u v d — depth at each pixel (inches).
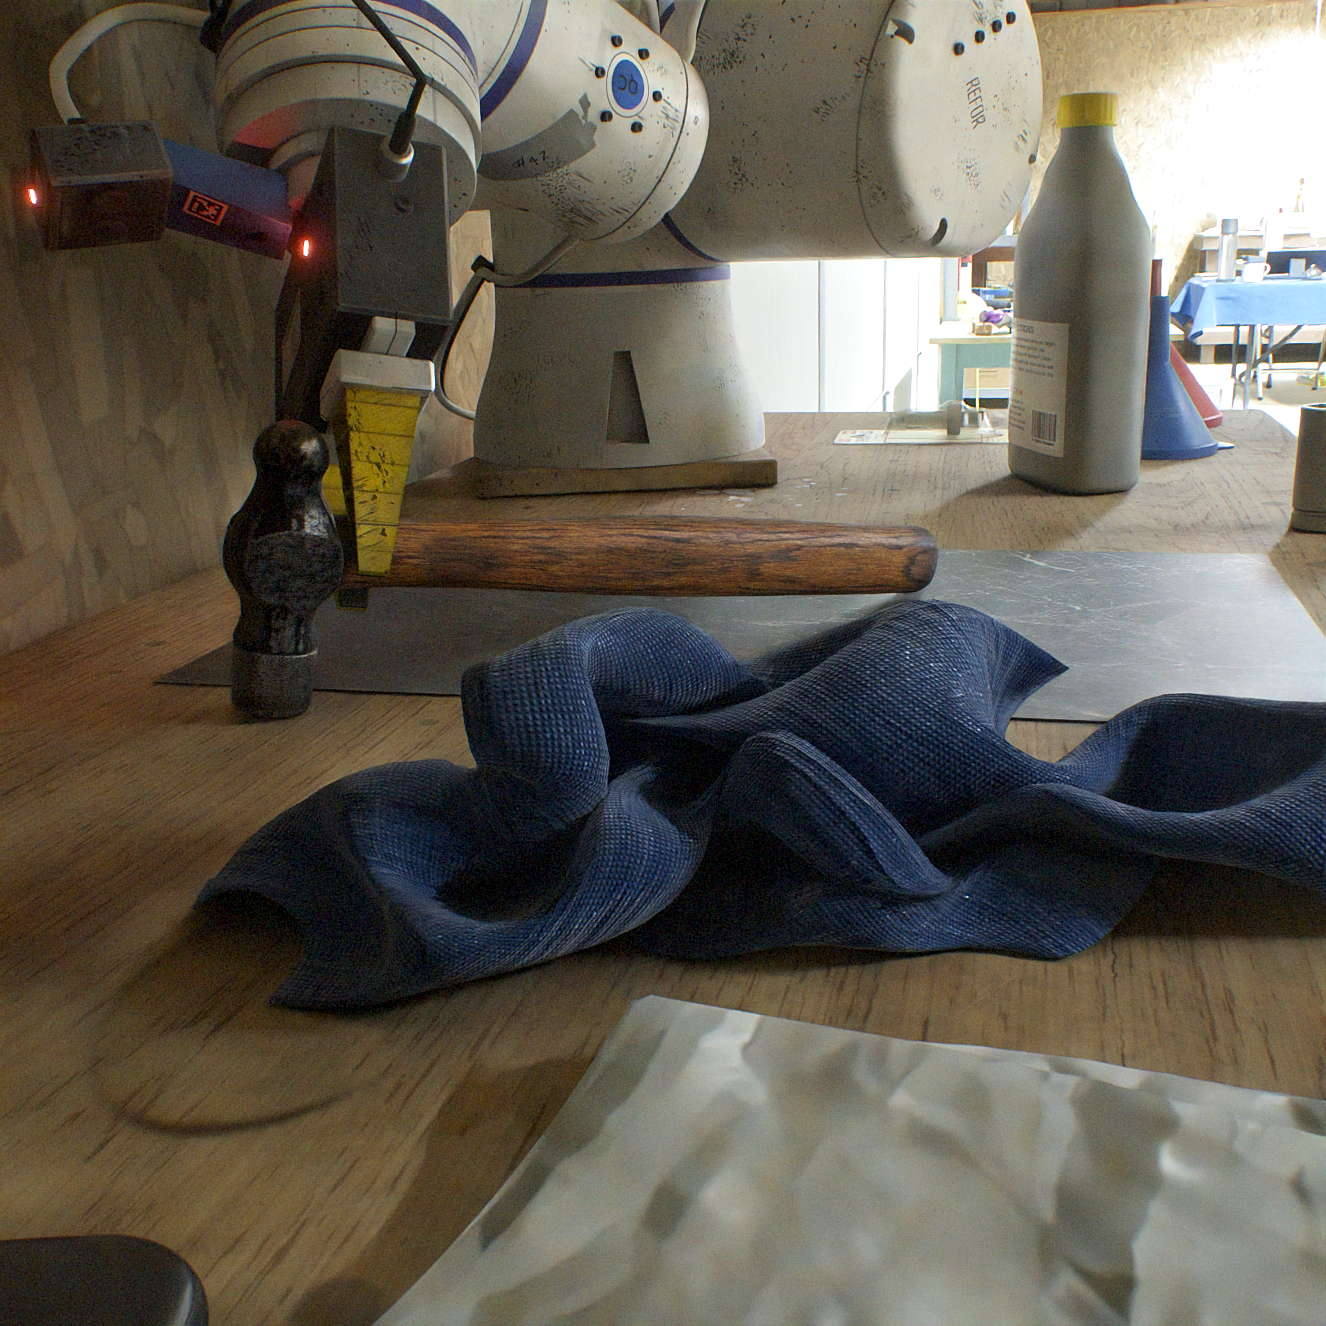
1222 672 20.23
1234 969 12.34
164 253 29.10
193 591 27.47
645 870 12.24
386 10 20.70
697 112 26.93
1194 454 38.47
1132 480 33.80
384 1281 8.99
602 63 24.97
